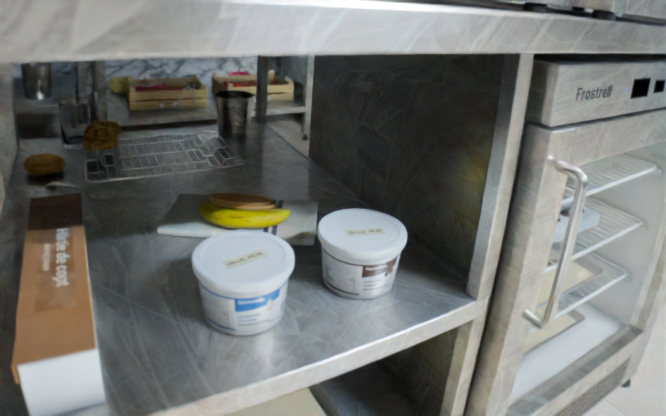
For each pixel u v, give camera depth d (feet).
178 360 1.475
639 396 3.372
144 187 2.712
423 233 2.465
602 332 3.206
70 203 1.986
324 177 3.127
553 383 2.639
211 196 2.377
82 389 1.211
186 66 9.704
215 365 1.478
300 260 2.162
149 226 2.298
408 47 1.304
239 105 3.622
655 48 2.097
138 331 1.579
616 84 1.990
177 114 7.726
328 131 3.301
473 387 2.174
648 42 2.044
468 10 1.399
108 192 2.592
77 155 3.042
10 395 1.213
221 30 1.022
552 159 1.829
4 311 1.546
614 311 3.376
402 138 2.586
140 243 2.138
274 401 2.442
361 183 2.967
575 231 1.789
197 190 2.757
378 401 2.519
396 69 2.603
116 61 8.926
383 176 2.757
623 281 3.319
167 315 1.686
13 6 0.793
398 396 2.565
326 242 1.885
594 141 1.980
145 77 8.523
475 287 1.964
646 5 2.059
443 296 1.972
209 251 1.725
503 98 1.805
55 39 0.847
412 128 2.508
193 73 9.817
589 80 1.859
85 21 0.870
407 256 2.270
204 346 1.557
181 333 1.604
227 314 1.597
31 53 0.828
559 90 1.758
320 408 2.426
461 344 2.044
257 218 2.274
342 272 1.881
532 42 1.582
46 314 1.300
